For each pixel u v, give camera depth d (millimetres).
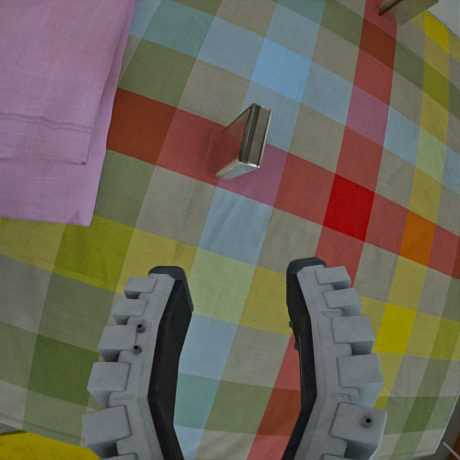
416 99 353
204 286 274
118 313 105
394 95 342
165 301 111
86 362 244
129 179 258
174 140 269
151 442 70
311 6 314
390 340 332
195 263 272
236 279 282
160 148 266
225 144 254
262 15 296
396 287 334
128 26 254
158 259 264
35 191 226
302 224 301
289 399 295
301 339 98
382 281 328
